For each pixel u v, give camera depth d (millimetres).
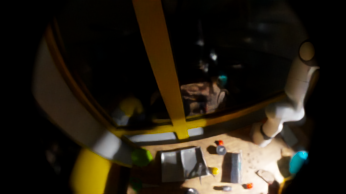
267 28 673
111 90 2803
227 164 365
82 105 393
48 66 160
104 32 1711
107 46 2677
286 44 487
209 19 1880
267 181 169
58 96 227
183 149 527
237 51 1579
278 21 453
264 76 1027
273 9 422
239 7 824
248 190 190
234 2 840
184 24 2865
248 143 421
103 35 1873
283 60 607
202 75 3211
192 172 379
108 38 2363
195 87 2685
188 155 479
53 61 188
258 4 588
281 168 175
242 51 1421
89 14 696
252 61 1229
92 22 954
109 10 908
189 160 449
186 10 1936
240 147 423
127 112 2242
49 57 158
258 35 892
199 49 3716
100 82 2293
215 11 1747
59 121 208
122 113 2240
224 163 376
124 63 3874
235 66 1487
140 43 3403
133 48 3497
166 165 442
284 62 599
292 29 320
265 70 979
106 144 505
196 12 2169
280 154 243
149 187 323
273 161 241
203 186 296
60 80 245
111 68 2924
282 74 673
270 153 291
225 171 334
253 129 481
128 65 3964
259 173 230
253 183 208
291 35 369
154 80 4028
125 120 959
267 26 657
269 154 290
